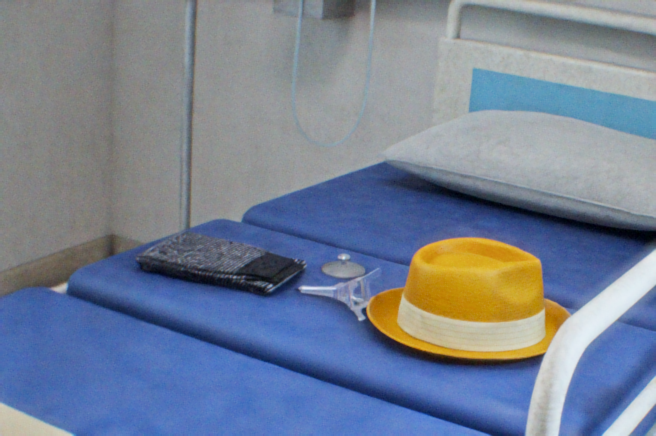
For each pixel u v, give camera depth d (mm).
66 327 1382
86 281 1566
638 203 1946
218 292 1554
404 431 1229
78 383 1241
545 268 1804
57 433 1088
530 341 1482
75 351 1319
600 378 1420
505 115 2247
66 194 3222
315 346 1426
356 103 2925
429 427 1245
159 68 3183
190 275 1575
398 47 2823
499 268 1440
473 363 1422
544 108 2505
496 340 1448
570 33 2615
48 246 3205
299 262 1659
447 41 2561
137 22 3171
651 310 1685
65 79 3092
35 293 1474
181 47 3125
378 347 1437
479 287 1428
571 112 2480
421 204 2074
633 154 2056
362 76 2893
